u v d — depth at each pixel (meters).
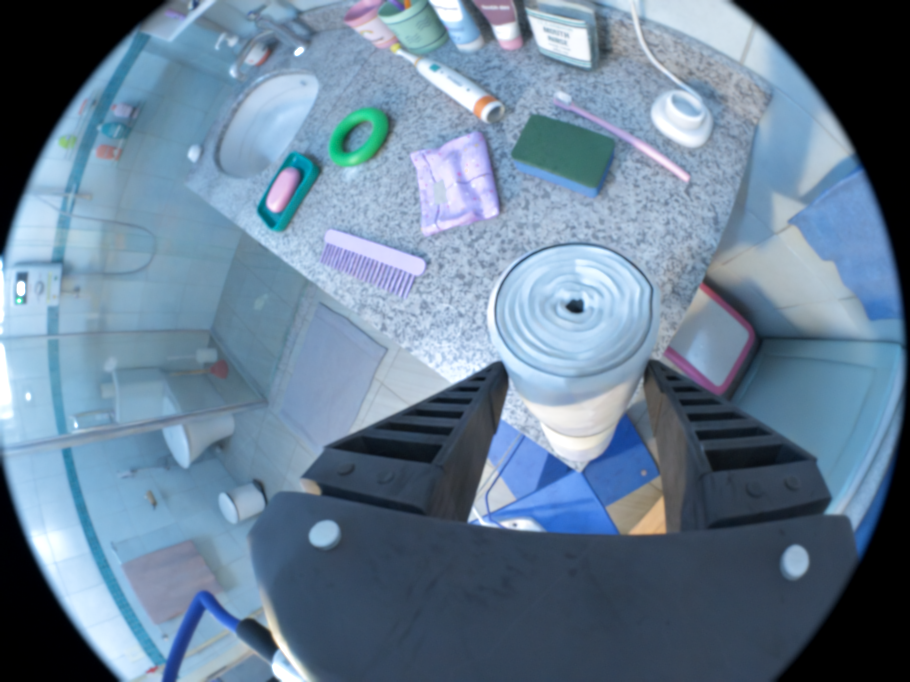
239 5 0.313
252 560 0.050
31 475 0.655
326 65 0.424
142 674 0.447
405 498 0.065
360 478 0.072
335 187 0.417
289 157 0.433
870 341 0.242
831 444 0.299
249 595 1.329
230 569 1.399
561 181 0.290
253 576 1.458
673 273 0.269
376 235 0.393
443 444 0.081
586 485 0.427
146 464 1.549
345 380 1.472
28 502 0.530
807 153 0.158
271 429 1.738
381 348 1.381
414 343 0.382
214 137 0.585
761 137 0.213
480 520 0.479
